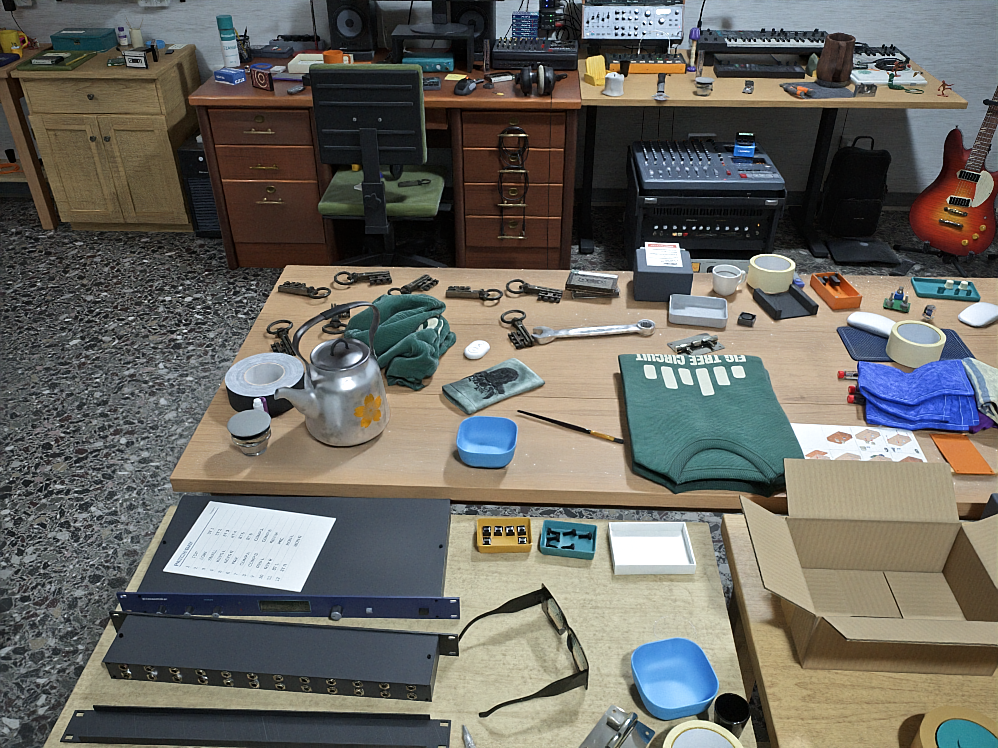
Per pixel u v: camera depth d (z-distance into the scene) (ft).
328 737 3.459
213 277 11.902
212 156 11.148
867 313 5.837
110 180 12.534
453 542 4.364
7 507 8.095
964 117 12.954
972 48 12.394
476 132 10.829
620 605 4.021
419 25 11.509
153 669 3.631
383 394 4.793
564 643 3.844
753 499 4.460
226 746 3.435
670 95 10.579
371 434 4.755
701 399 4.993
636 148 11.221
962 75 12.612
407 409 5.086
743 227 10.671
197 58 13.047
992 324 5.847
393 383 5.282
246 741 3.410
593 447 4.782
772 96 10.519
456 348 5.638
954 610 3.873
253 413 4.724
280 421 4.997
